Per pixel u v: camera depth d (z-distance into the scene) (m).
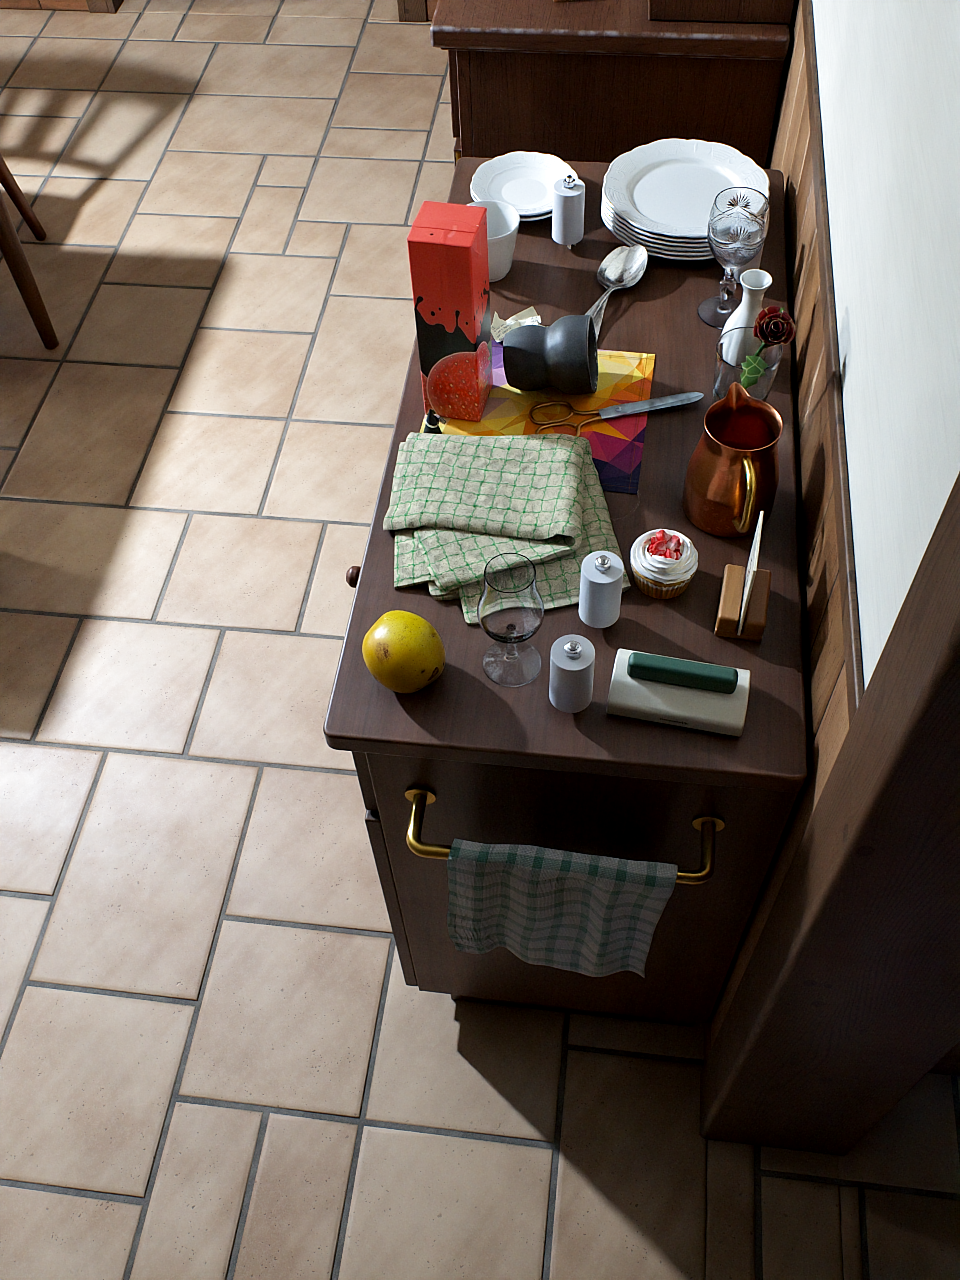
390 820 1.252
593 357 1.356
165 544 2.325
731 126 1.778
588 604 1.115
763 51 1.656
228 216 2.955
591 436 1.308
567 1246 1.575
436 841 1.280
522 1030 1.744
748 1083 1.399
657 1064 1.709
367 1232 1.593
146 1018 1.775
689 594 1.176
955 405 0.735
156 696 2.115
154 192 3.024
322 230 2.904
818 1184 1.608
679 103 1.758
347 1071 1.719
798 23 1.615
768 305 1.429
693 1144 1.644
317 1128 1.674
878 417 0.948
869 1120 1.462
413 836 1.157
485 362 1.298
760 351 1.172
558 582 1.177
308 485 2.405
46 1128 1.687
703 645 1.140
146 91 3.313
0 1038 1.766
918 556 0.792
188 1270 1.574
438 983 1.660
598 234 1.522
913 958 1.033
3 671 2.160
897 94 0.977
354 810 1.967
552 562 1.185
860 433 1.012
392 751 1.103
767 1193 1.604
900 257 0.917
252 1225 1.604
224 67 3.371
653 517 1.237
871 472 0.957
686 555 1.152
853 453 1.035
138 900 1.887
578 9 1.702
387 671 1.078
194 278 2.812
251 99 3.266
